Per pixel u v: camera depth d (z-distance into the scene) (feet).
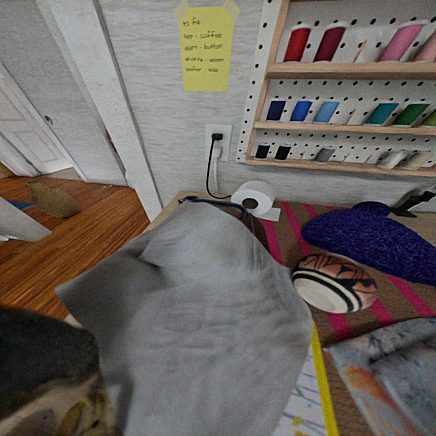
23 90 4.814
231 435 0.385
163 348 0.535
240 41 0.837
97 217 5.180
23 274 3.314
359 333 0.597
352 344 0.539
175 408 0.415
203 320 0.598
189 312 0.626
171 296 0.693
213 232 0.692
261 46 0.800
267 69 0.761
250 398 0.436
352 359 0.510
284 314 0.625
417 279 0.794
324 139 1.091
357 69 0.706
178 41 0.874
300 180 1.446
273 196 1.158
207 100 1.071
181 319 0.609
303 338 0.554
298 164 1.102
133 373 0.492
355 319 0.638
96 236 4.389
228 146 1.285
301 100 0.850
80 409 0.424
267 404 0.428
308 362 0.506
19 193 6.492
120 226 4.806
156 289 0.684
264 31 0.760
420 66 0.670
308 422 0.406
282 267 0.834
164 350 0.529
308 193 1.547
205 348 0.526
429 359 0.507
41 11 3.463
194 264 0.668
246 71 0.926
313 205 1.471
